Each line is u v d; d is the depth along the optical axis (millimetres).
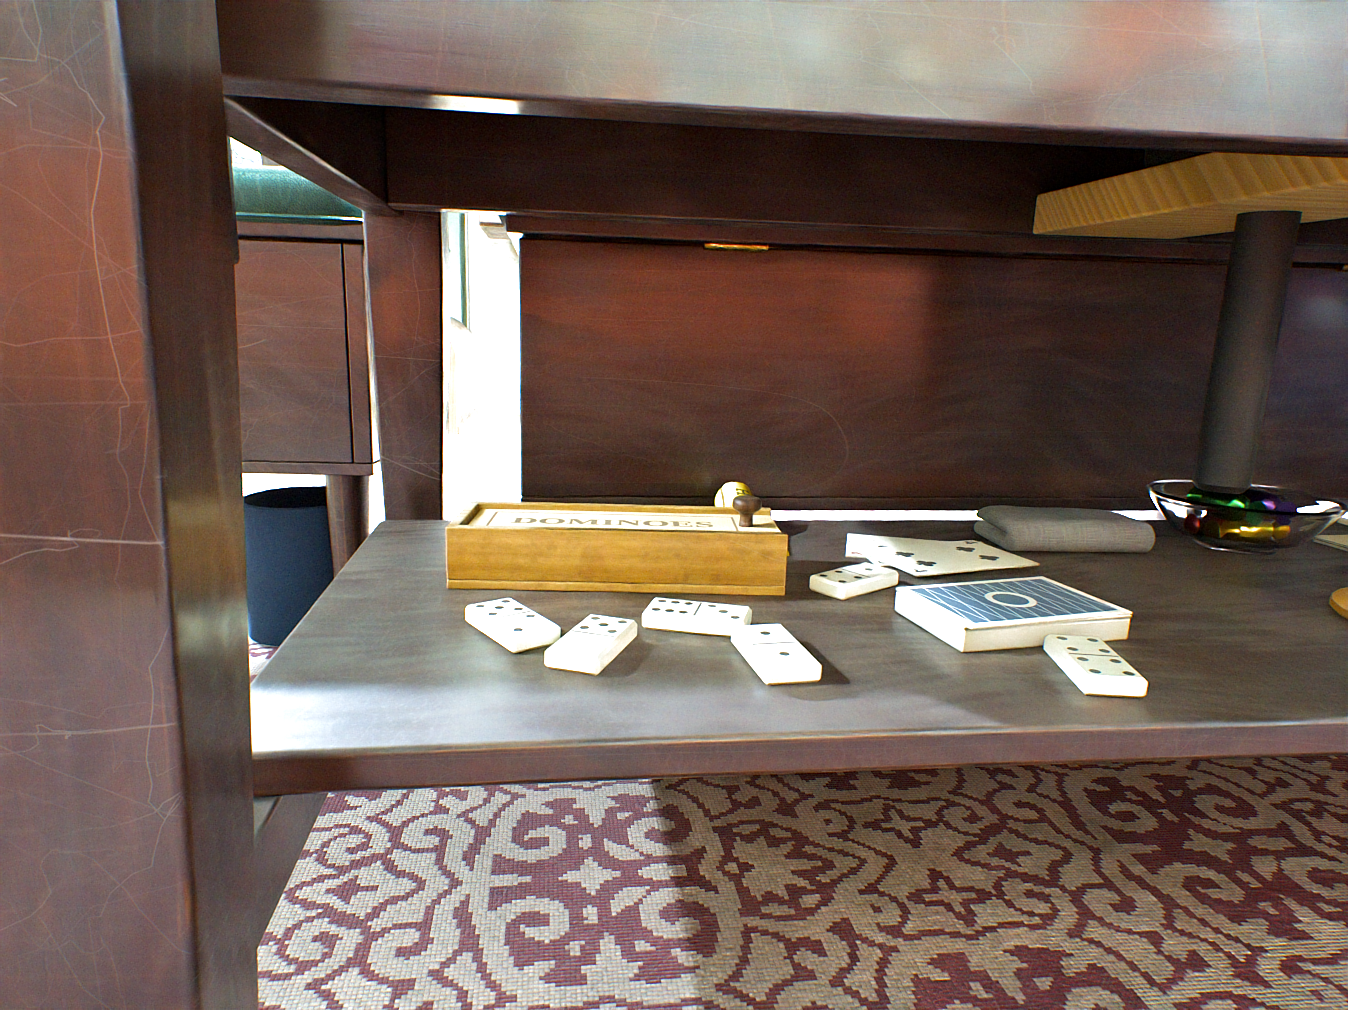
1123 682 345
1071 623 401
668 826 550
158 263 167
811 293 627
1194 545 597
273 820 282
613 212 553
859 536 588
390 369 626
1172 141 289
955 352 650
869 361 644
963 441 666
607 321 613
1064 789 610
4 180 155
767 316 627
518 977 423
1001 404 664
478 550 451
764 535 453
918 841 543
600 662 351
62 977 193
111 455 168
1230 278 468
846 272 627
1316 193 392
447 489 684
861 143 564
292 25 244
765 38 260
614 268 606
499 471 1775
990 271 641
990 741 318
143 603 175
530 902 476
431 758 292
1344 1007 424
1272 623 442
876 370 646
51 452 166
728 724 314
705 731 308
